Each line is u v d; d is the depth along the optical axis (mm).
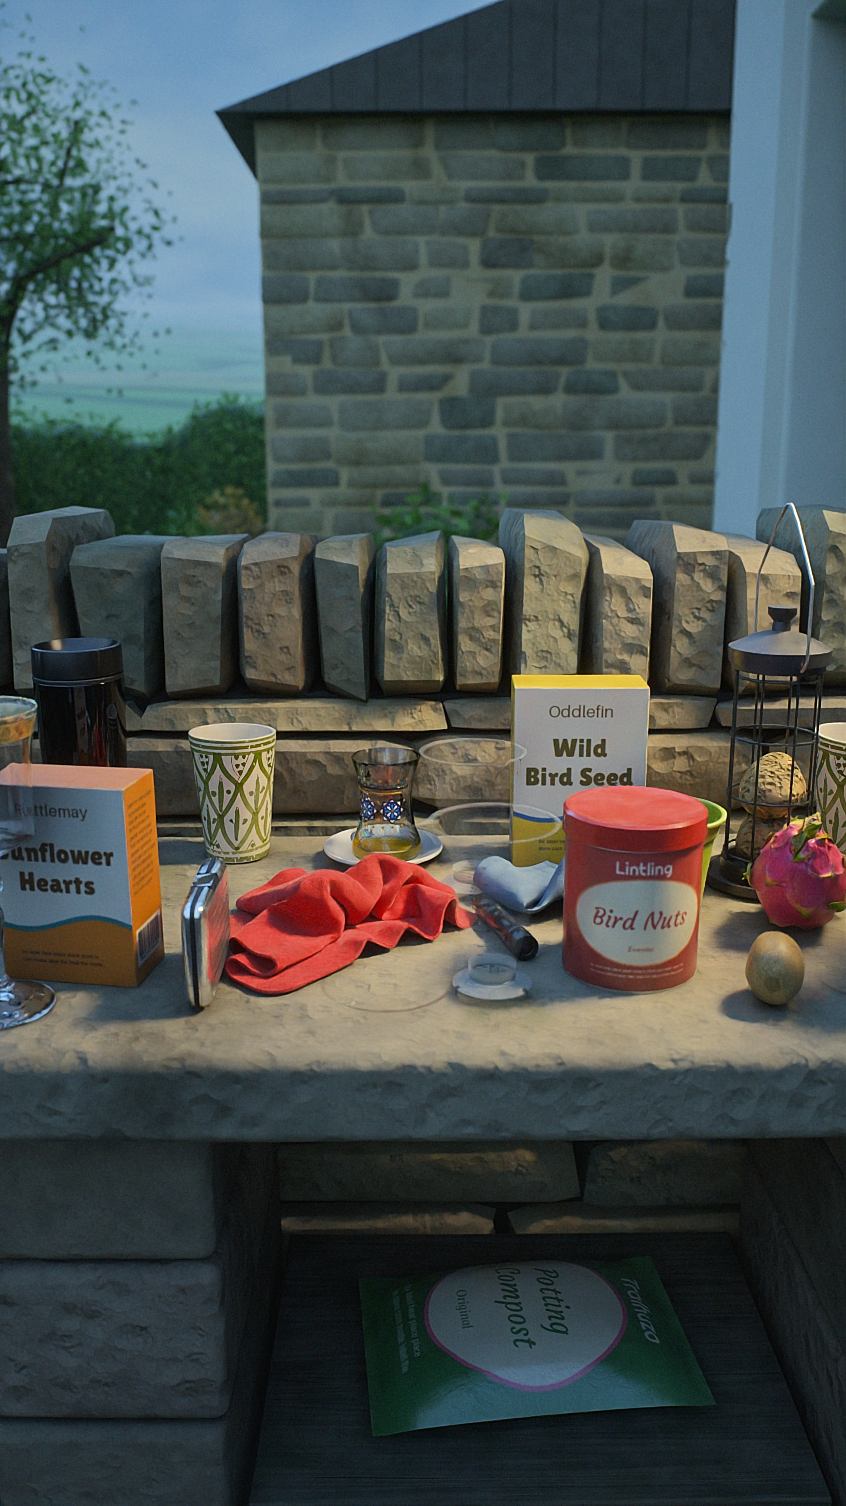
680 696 1217
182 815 1251
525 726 1065
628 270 4765
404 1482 978
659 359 4850
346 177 4679
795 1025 796
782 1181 1134
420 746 1223
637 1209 1357
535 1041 779
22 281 9211
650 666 1248
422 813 1253
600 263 4756
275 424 4914
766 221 2604
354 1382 1086
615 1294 1119
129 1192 860
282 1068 760
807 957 902
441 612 1194
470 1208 1360
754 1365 1101
